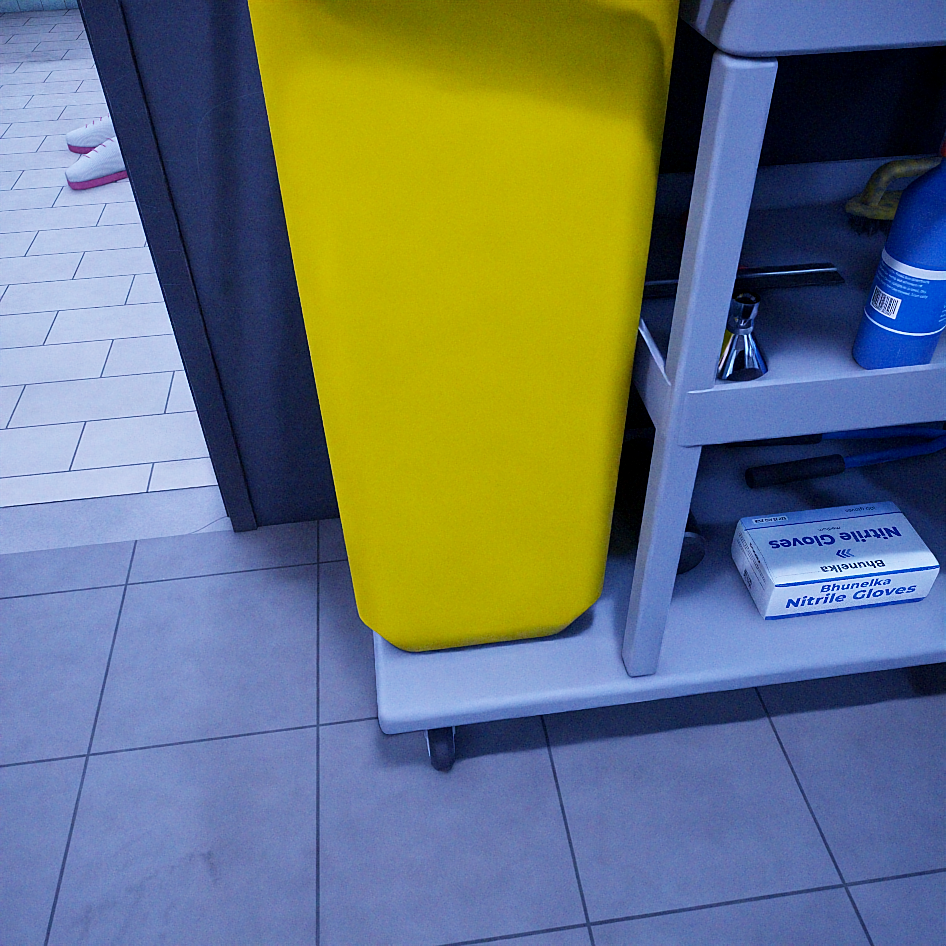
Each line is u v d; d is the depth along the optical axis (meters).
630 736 1.133
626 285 0.714
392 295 0.687
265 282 1.156
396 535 0.867
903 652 1.035
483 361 0.741
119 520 1.465
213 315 1.178
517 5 0.561
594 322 0.730
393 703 0.991
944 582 1.112
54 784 1.098
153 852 1.029
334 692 1.194
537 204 0.653
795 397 0.756
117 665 1.236
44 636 1.278
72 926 0.967
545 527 0.889
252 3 0.560
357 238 0.652
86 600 1.329
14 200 2.472
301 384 1.271
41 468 1.570
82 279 2.108
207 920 0.969
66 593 1.341
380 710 0.989
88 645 1.264
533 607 0.973
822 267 0.984
